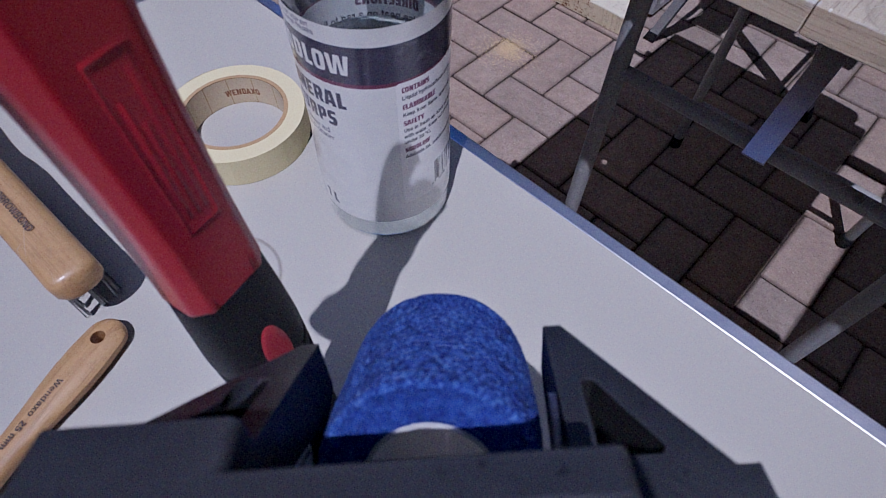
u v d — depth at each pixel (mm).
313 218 373
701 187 1306
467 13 1668
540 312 337
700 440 99
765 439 297
